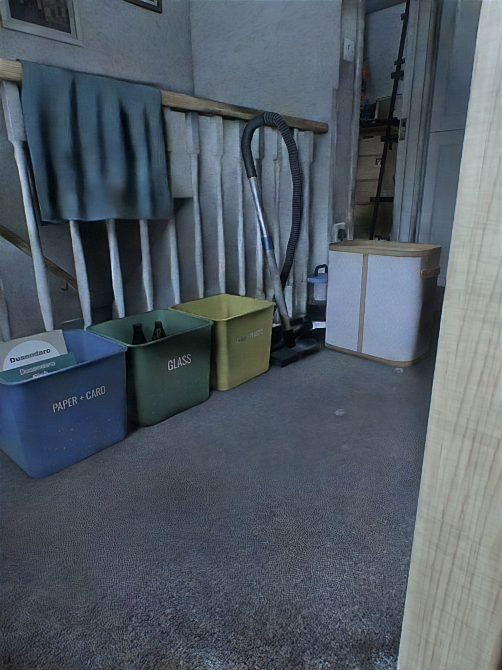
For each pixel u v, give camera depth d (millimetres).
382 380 1443
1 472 991
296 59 2015
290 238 1624
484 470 157
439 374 159
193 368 1239
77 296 2208
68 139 1094
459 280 146
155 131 1287
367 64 4580
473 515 164
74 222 1182
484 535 163
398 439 1097
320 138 1986
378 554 749
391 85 4474
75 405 979
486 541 163
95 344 1160
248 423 1186
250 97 2241
